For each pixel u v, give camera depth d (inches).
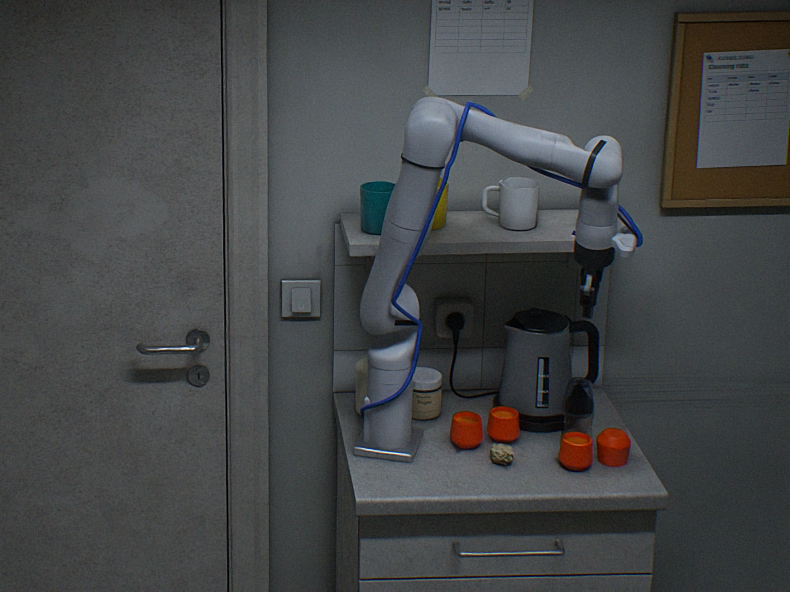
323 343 125.37
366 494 109.12
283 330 124.93
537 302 124.30
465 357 125.61
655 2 117.49
